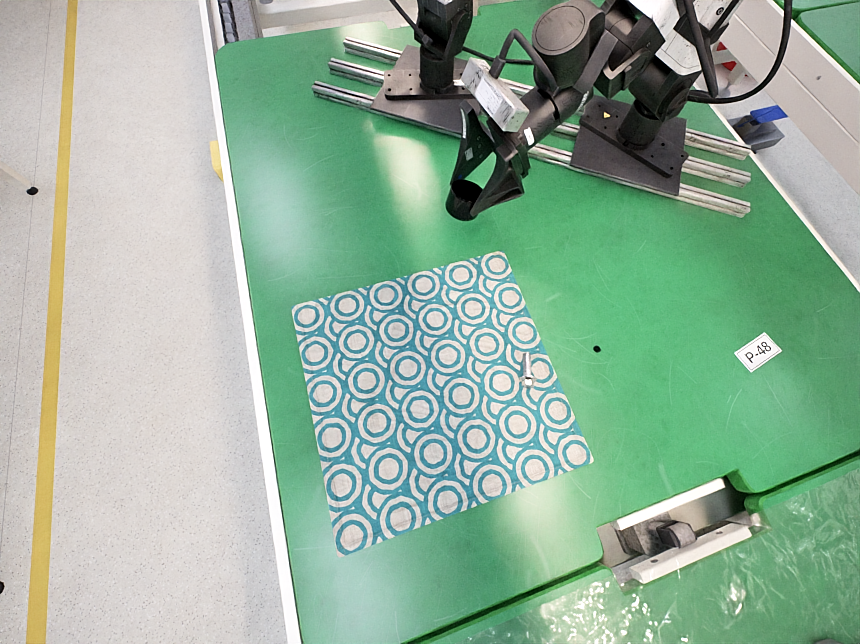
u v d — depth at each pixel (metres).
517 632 0.417
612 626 0.423
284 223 0.605
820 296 0.602
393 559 0.437
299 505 0.454
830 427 0.522
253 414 1.257
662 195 0.665
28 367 1.279
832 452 0.509
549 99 0.437
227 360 1.321
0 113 1.696
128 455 1.191
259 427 0.491
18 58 1.832
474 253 0.601
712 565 0.451
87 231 1.489
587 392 0.524
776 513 0.476
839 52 0.849
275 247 0.587
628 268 0.604
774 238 0.641
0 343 1.305
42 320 1.343
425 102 0.687
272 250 0.585
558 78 0.401
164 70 1.850
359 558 0.436
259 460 1.204
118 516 1.127
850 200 1.747
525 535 0.453
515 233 0.619
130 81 1.811
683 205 0.659
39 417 1.221
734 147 0.691
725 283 0.602
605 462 0.490
